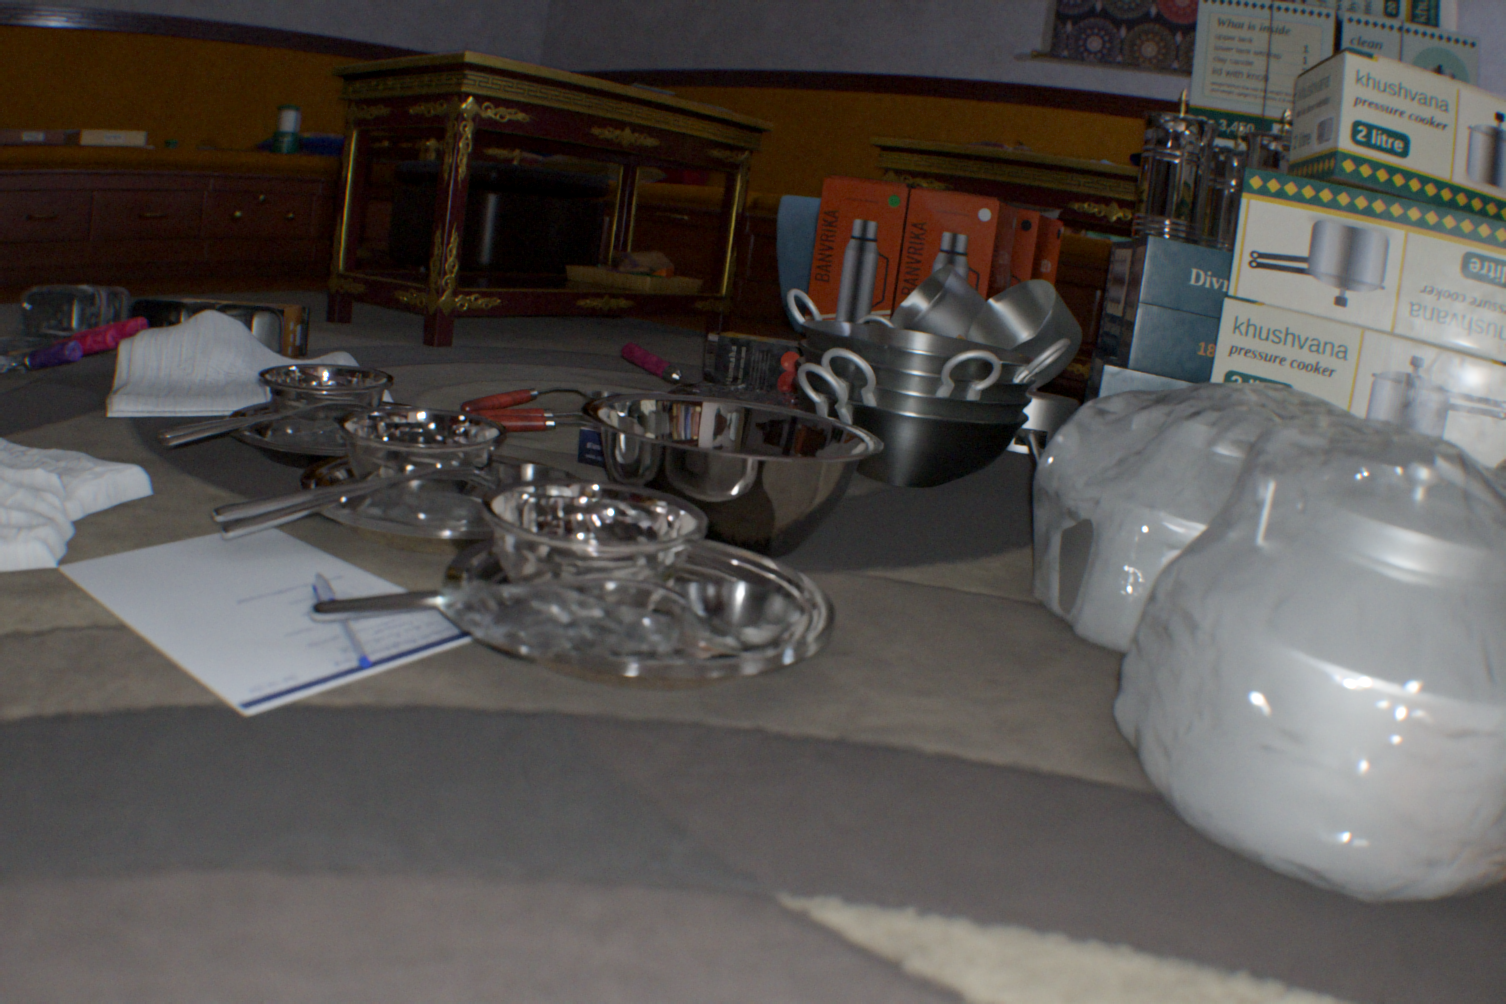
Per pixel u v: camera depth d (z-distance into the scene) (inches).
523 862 18.47
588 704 25.30
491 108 78.49
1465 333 37.51
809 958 16.87
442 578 32.13
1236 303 43.35
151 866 15.76
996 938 17.88
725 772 22.97
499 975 15.27
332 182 140.27
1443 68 59.73
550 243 115.36
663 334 108.72
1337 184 40.22
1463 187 37.20
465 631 28.12
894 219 84.14
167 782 18.40
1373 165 38.06
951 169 101.69
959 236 82.12
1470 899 19.20
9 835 15.24
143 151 114.76
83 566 27.63
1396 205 38.63
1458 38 58.46
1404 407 38.98
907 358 47.84
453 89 75.32
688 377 80.64
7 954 12.42
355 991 14.17
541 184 112.19
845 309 87.40
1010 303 68.76
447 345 81.91
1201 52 70.55
